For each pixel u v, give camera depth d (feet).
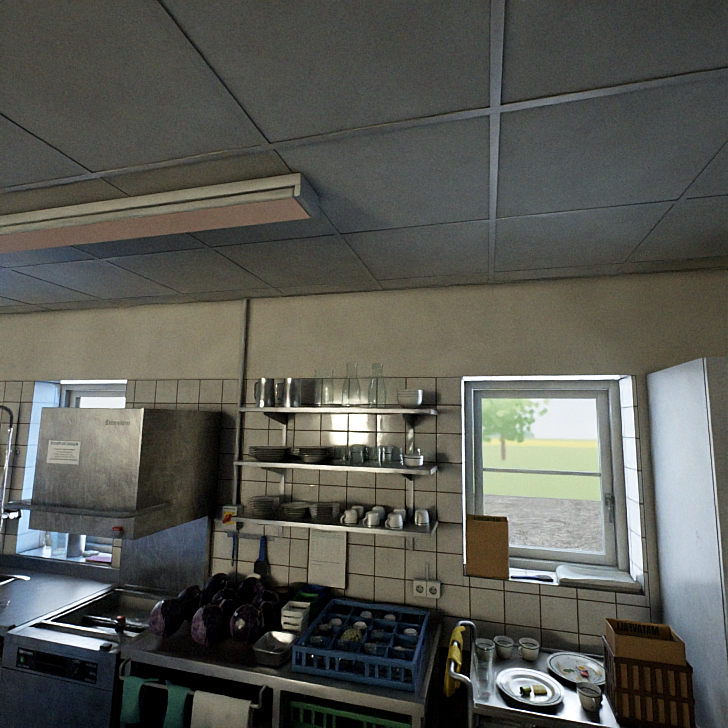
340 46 2.905
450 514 7.413
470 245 6.117
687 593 5.575
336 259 6.737
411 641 6.274
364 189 4.690
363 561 7.697
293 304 8.718
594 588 6.769
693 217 5.186
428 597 7.336
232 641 6.603
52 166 4.361
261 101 3.420
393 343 8.069
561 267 6.895
